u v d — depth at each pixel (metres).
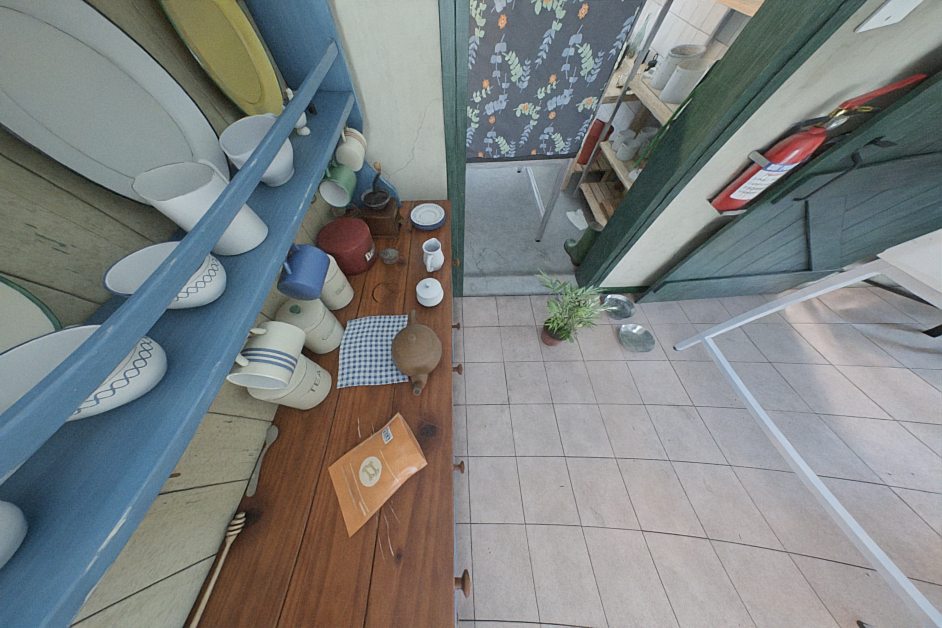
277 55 0.712
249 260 0.412
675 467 1.321
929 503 1.303
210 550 0.522
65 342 0.288
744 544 1.197
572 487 1.276
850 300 1.811
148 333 0.346
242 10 0.600
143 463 0.269
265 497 0.575
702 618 1.094
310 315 0.638
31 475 0.272
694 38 1.808
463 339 1.713
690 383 1.533
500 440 1.386
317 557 0.523
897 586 1.025
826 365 1.591
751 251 1.408
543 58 1.187
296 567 0.519
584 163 2.425
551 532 1.194
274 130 0.438
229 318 0.355
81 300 0.357
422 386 0.605
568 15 1.099
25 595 0.234
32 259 0.331
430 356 0.624
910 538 1.244
